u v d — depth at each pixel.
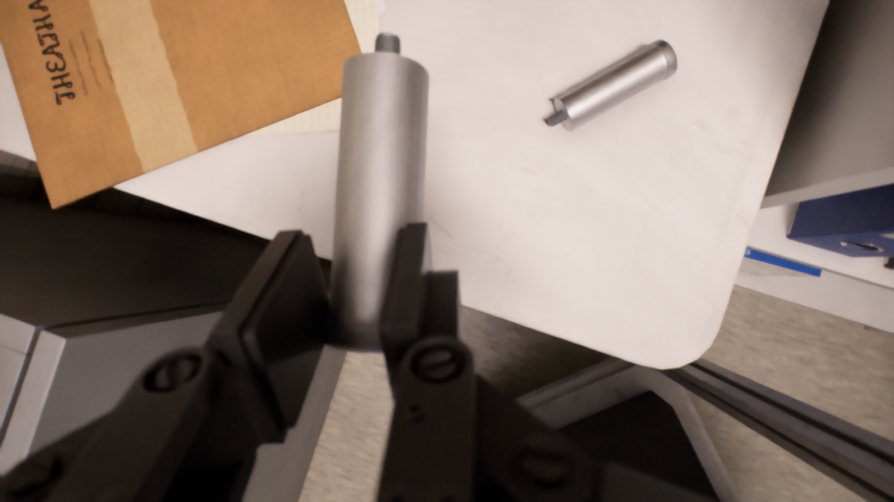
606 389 0.867
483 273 0.332
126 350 0.334
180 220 1.030
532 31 0.334
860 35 0.304
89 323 0.314
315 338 0.113
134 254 0.557
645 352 0.318
